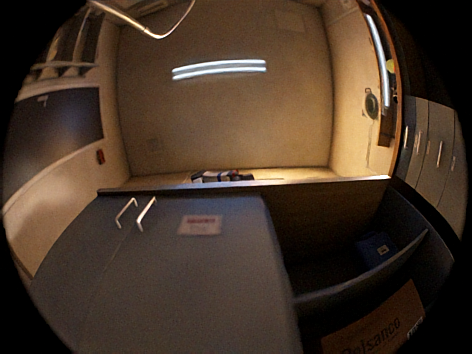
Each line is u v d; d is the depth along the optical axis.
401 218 0.394
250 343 0.128
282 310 0.176
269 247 0.308
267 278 0.239
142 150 2.029
